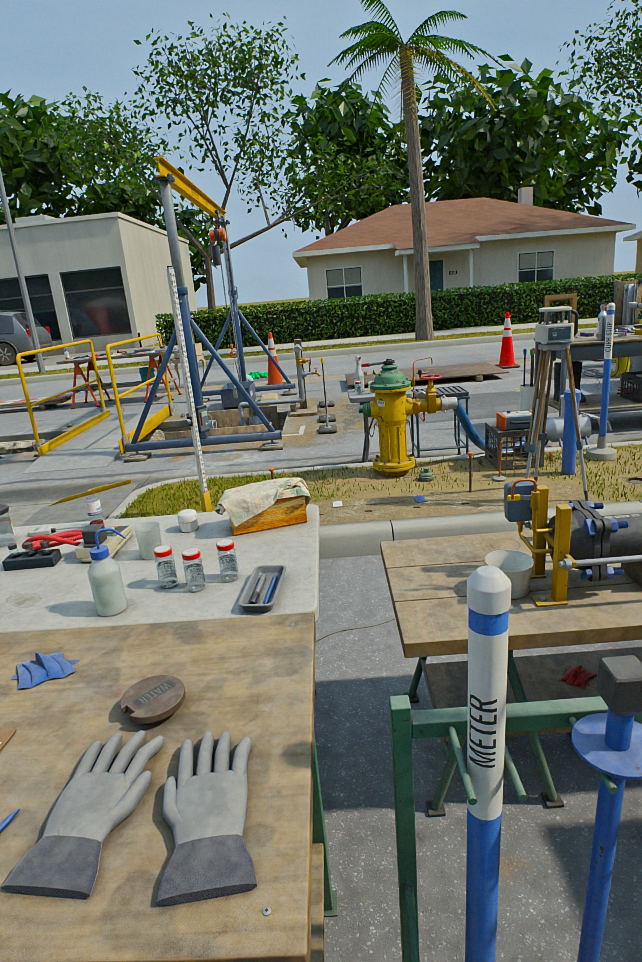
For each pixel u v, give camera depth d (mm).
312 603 1313
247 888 614
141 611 1343
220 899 610
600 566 1449
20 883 627
